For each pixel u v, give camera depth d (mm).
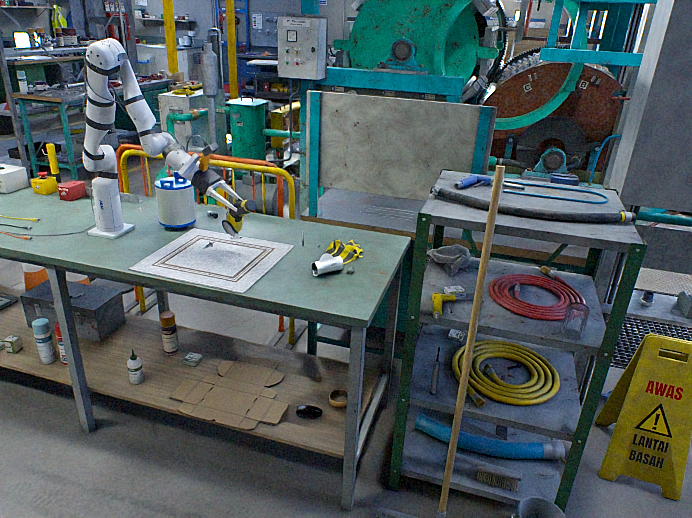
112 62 1696
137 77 6349
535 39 5150
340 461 2204
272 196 4179
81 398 2206
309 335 2689
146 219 2259
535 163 4049
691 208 2043
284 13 10256
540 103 3936
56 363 2368
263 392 2230
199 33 10961
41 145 5533
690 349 2007
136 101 1766
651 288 3777
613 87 3754
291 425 2077
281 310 1676
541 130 3944
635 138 2014
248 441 2284
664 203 2065
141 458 2174
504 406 1859
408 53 3718
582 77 3788
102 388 2229
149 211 2347
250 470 2141
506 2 9094
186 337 2595
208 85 4027
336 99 2143
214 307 3285
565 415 1829
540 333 1658
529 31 7097
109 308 2561
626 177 2069
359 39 4143
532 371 2016
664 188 2044
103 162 1966
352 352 1694
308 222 2305
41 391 2519
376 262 1965
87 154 1929
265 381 2296
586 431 1717
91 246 1988
